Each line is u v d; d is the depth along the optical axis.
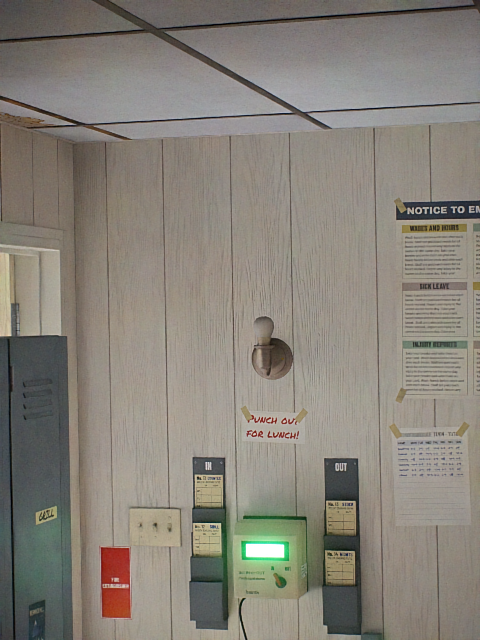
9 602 2.891
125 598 4.460
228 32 2.800
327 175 4.288
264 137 4.336
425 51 3.027
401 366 4.235
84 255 4.488
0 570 2.854
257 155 4.342
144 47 2.939
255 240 4.346
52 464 3.111
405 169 4.228
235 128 4.186
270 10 2.606
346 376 4.279
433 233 4.208
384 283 4.247
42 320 4.364
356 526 4.259
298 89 3.511
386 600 4.254
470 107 3.877
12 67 3.136
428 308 4.213
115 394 4.466
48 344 3.101
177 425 4.415
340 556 4.244
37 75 3.241
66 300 4.391
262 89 3.494
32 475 3.009
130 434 4.454
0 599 2.852
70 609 3.193
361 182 4.262
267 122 4.088
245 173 4.352
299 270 4.313
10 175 4.050
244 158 4.353
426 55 3.072
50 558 3.092
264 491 4.346
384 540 4.254
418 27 2.783
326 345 4.294
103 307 4.474
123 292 4.456
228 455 4.375
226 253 4.370
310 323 4.305
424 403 4.220
